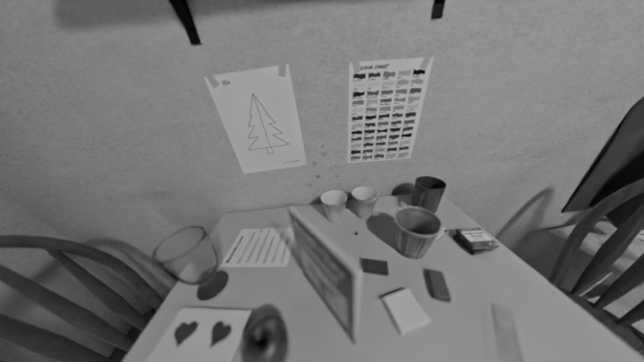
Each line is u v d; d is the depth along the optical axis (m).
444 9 0.372
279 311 0.319
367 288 0.340
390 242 0.431
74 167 0.506
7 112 0.425
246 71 0.408
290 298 0.337
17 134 0.452
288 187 0.583
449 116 0.490
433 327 0.278
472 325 0.275
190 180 0.549
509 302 0.297
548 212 0.716
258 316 0.315
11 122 0.437
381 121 0.486
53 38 0.361
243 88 0.426
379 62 0.414
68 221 0.605
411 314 0.285
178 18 0.356
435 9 0.367
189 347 0.280
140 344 0.295
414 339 0.267
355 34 0.385
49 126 0.447
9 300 0.520
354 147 0.521
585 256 0.606
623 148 0.562
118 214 0.601
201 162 0.520
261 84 0.424
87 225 0.618
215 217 0.632
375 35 0.388
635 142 0.559
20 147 0.469
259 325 0.255
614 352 0.236
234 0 0.347
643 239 0.624
